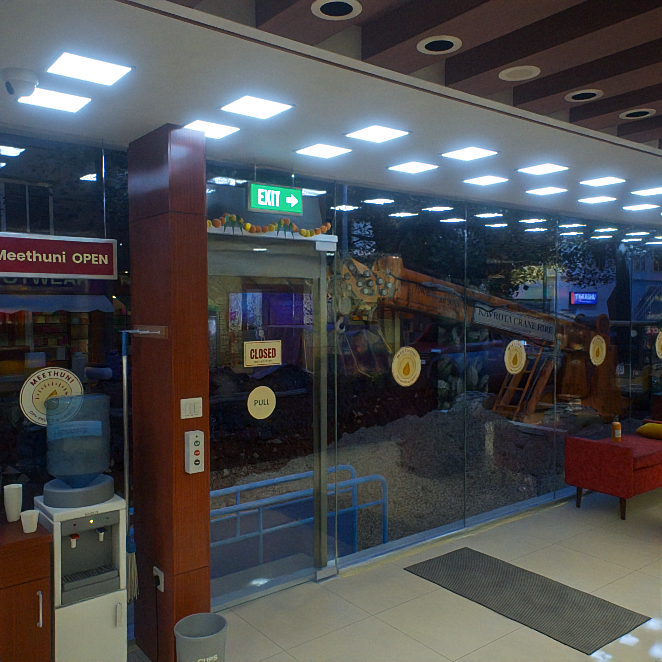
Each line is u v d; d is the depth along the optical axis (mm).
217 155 3599
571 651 3377
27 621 2687
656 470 5622
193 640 2877
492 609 3811
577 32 1908
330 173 4088
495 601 3912
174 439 3032
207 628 3105
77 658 2863
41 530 2757
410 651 3365
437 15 1812
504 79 2230
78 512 2843
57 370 3178
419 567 4406
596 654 3353
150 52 2153
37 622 2711
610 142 3112
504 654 3342
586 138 3282
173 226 2995
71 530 2828
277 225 3826
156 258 3112
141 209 3237
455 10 1761
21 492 2905
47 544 2722
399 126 3028
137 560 3407
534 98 2473
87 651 2888
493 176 4175
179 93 2559
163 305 3065
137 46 2105
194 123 2956
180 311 3029
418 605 3869
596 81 2279
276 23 1793
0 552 2597
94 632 2903
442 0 1796
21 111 2813
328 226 4043
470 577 4249
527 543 4868
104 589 2926
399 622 3665
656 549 4774
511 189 4694
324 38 1891
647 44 2140
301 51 1986
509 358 5395
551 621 3676
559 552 4698
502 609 3812
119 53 2164
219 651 2943
